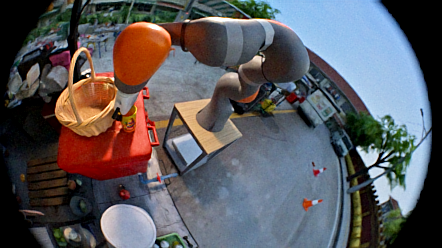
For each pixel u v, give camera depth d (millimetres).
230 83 606
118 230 309
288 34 208
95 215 416
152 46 151
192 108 925
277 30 210
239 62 244
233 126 1027
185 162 1227
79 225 206
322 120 4684
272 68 295
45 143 343
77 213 285
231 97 671
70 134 280
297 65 235
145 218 429
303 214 1738
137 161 474
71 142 271
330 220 2013
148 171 869
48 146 365
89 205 401
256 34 193
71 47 233
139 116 530
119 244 255
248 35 185
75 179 462
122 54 138
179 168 1235
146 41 137
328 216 2082
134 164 497
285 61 245
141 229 378
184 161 1237
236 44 192
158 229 613
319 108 4725
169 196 828
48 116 310
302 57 220
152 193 778
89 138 336
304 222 1607
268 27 202
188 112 880
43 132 348
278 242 1157
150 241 354
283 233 1300
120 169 512
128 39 119
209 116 799
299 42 209
